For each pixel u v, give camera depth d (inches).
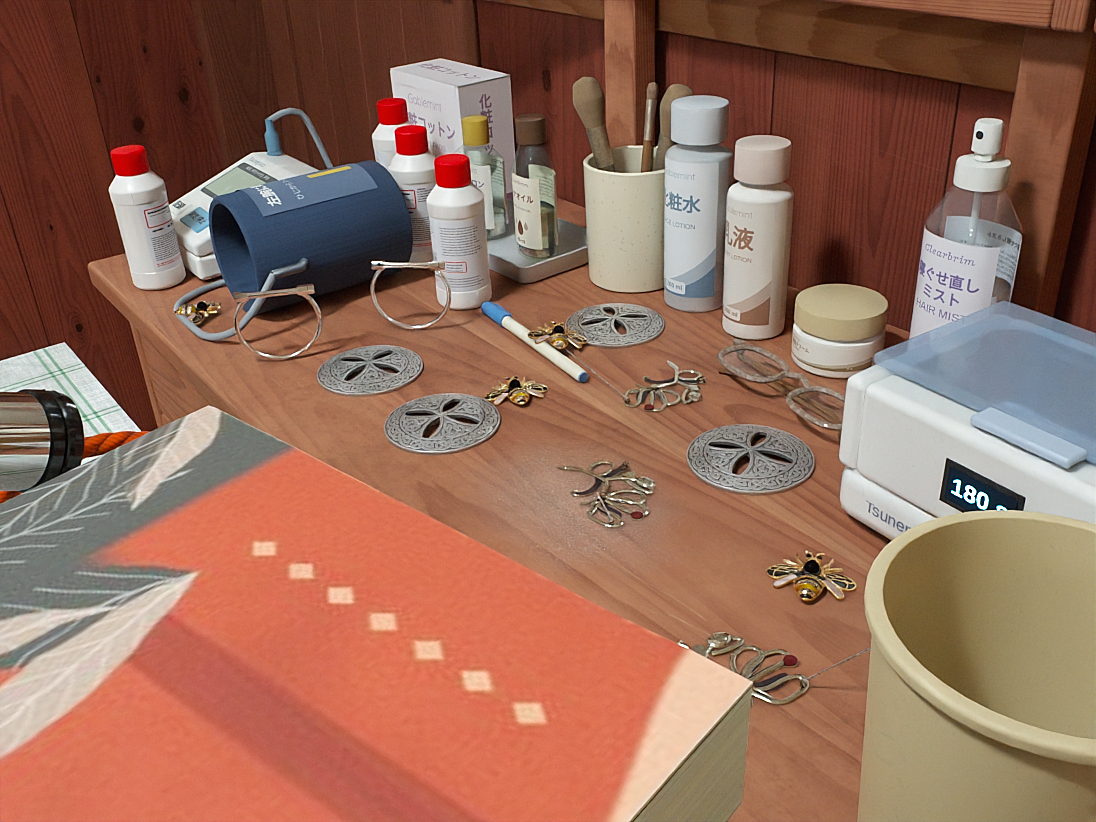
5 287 70.83
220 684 6.31
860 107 30.06
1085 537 14.15
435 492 24.45
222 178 38.74
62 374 26.67
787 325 31.29
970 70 26.51
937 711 11.92
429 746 5.86
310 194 32.75
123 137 71.74
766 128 33.18
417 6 56.17
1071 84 23.41
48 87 67.83
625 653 6.42
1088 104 23.76
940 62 27.11
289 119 74.31
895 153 29.62
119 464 8.47
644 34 34.68
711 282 31.84
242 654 6.53
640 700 6.08
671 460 25.16
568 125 41.48
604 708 6.04
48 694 6.29
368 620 6.75
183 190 75.55
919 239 29.92
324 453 26.20
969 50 26.36
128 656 6.55
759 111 33.18
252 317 31.51
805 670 18.91
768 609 20.38
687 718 5.94
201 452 8.58
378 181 33.90
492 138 40.32
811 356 28.24
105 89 69.91
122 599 7.03
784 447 24.97
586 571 21.66
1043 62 23.75
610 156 33.56
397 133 34.62
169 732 6.00
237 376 30.10
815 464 24.72
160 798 5.61
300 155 74.85
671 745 5.77
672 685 6.16
